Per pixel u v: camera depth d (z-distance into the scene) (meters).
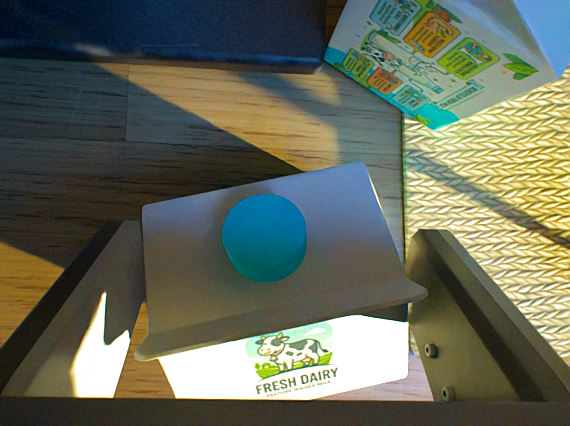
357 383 0.116
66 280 0.078
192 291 0.101
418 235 0.104
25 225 0.193
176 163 0.196
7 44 0.171
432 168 0.197
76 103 0.193
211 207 0.112
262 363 0.106
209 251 0.106
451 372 0.082
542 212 0.200
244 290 0.101
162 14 0.173
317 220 0.109
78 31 0.172
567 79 0.200
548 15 0.105
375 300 0.087
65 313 0.070
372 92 0.200
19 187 0.192
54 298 0.073
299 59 0.177
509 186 0.199
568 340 0.201
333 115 0.199
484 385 0.070
